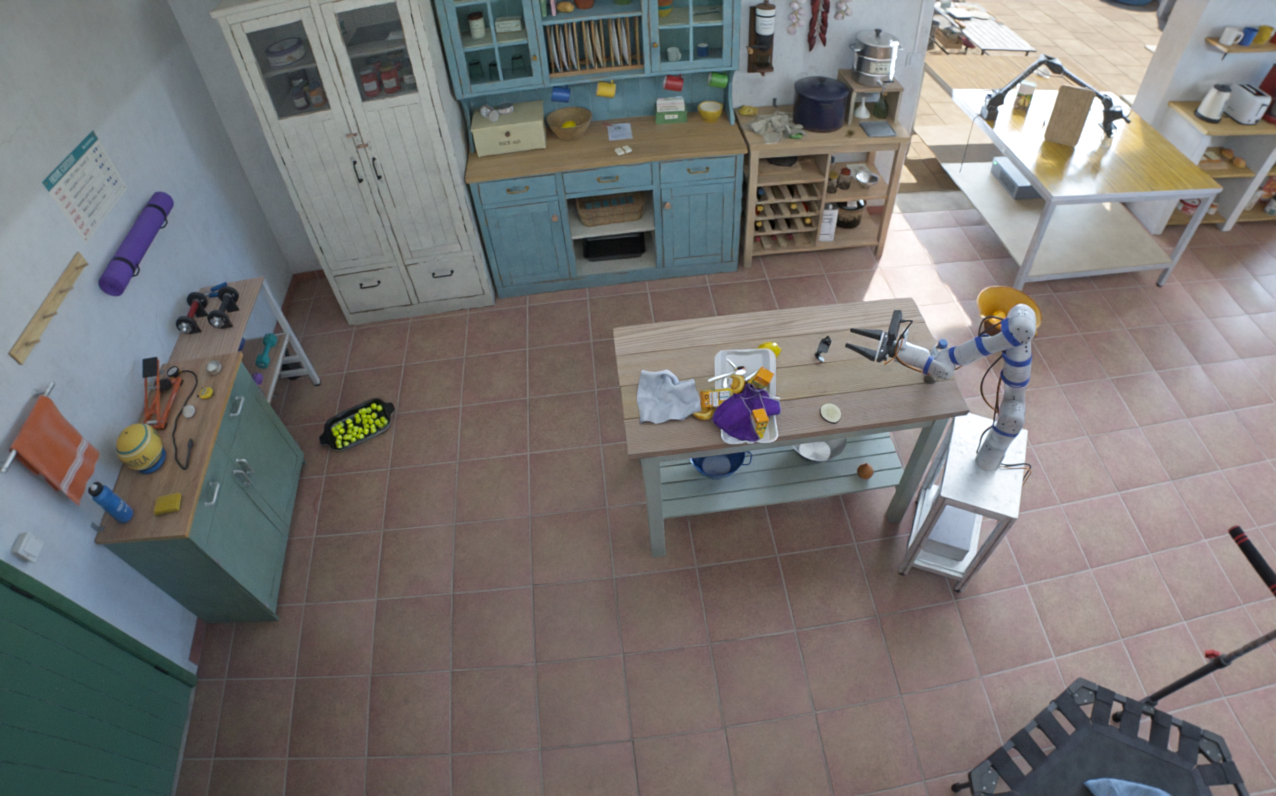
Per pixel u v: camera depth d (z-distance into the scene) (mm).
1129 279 4166
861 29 3583
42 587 1946
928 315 3990
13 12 2042
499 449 3496
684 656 2787
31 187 2074
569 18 3129
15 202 2003
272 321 4028
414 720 2626
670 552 3099
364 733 2585
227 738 2544
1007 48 5410
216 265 3388
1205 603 2734
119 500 2240
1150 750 2147
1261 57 3824
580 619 2908
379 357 3945
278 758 2502
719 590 2971
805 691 2664
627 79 3675
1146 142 3795
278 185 3859
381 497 3331
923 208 4671
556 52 3455
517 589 3005
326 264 3753
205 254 3278
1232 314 3934
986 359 3755
